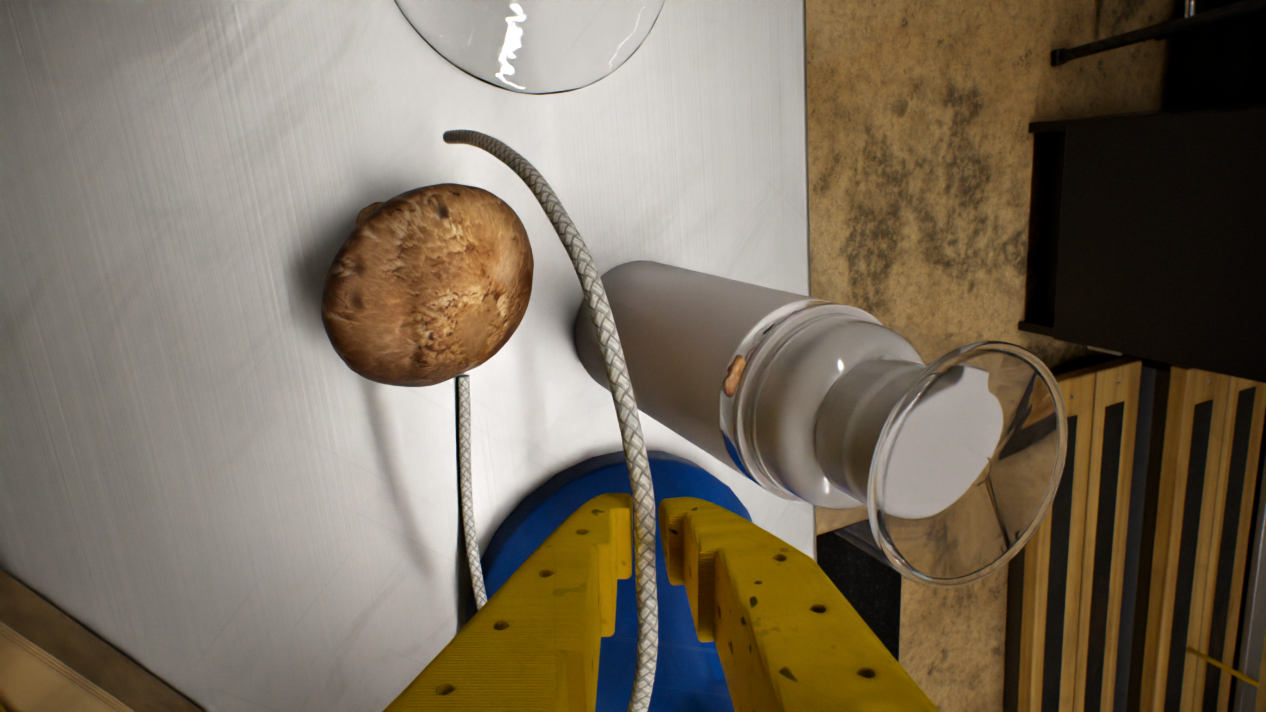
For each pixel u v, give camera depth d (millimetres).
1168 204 1260
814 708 70
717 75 212
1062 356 1653
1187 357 1275
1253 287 1173
